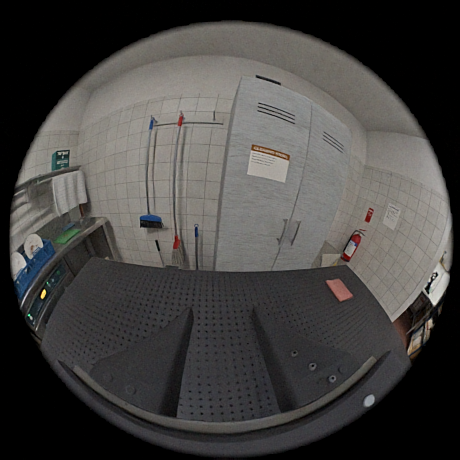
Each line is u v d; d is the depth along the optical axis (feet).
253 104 1.092
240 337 1.030
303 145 1.464
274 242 2.412
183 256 3.661
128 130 1.765
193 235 3.751
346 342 0.776
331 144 1.399
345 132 1.191
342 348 0.723
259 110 1.154
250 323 1.187
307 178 1.780
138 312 1.020
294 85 1.372
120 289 1.180
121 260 3.939
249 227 2.181
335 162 1.593
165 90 1.330
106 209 2.815
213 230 3.739
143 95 1.219
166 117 1.837
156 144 2.237
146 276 1.509
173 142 2.306
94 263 1.346
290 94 0.924
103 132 1.447
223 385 0.560
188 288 1.506
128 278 1.378
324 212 2.164
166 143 2.283
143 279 1.449
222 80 1.397
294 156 1.575
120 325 0.791
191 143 2.402
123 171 2.386
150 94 1.277
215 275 1.793
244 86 0.885
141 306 1.099
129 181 2.588
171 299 1.305
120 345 0.603
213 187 3.085
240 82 0.835
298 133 1.352
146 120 1.765
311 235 2.436
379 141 1.395
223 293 1.529
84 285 0.930
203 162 2.711
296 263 2.835
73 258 2.170
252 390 0.517
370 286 2.675
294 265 2.863
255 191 1.858
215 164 2.774
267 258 2.614
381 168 1.890
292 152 1.539
